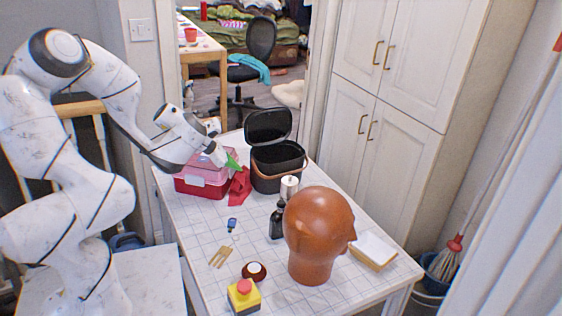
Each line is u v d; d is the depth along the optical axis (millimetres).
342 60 1925
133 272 1058
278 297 1007
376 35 1686
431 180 1616
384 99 1714
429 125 1522
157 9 1466
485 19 1245
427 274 1765
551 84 443
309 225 908
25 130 698
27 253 674
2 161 2911
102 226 766
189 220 1233
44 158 706
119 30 1551
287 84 4263
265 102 3920
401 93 1618
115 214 774
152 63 1579
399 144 1696
